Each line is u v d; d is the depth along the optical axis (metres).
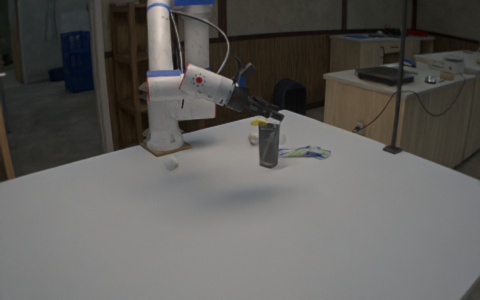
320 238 1.018
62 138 3.923
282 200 1.208
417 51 5.128
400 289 0.816
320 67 4.629
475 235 0.981
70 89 5.840
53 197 1.222
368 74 2.440
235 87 1.138
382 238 1.004
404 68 2.977
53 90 6.036
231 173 1.385
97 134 4.008
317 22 4.382
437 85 2.451
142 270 0.902
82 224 1.079
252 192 1.257
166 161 1.403
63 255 0.941
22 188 1.276
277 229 1.063
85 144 3.750
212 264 0.928
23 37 6.361
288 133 1.750
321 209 1.154
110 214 1.134
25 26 6.317
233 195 1.241
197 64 1.466
